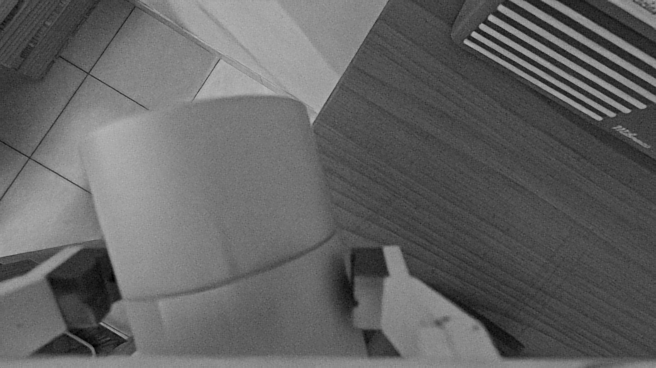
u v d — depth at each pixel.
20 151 1.073
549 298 0.263
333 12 0.518
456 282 0.257
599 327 0.266
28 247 1.062
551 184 0.268
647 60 0.181
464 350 0.059
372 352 0.201
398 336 0.080
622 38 0.178
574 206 0.269
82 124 1.094
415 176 0.258
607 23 0.174
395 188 0.256
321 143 0.253
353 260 0.092
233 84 1.143
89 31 1.109
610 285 0.268
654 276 0.272
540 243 0.265
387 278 0.080
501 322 0.259
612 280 0.268
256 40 0.812
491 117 0.266
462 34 0.239
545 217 0.266
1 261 0.663
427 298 0.072
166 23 1.102
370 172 0.255
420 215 0.257
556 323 0.263
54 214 1.073
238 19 0.753
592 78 0.212
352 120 0.256
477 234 0.260
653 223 0.274
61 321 0.087
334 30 0.566
